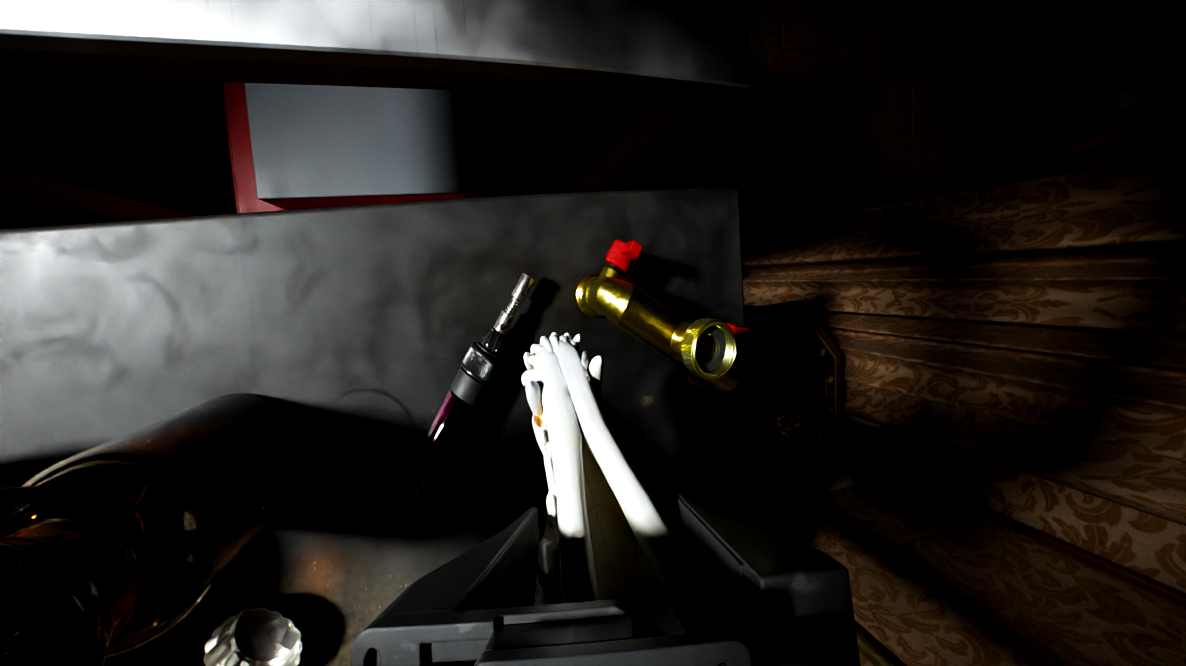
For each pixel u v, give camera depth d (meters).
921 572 0.630
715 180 1.315
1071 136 2.062
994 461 0.660
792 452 0.769
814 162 1.457
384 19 0.195
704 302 0.299
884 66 1.542
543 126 0.911
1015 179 1.906
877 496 0.852
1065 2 1.951
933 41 1.628
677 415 0.299
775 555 0.088
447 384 0.244
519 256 0.252
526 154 0.904
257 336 0.209
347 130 0.699
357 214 0.220
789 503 0.878
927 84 1.634
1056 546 0.631
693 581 0.130
